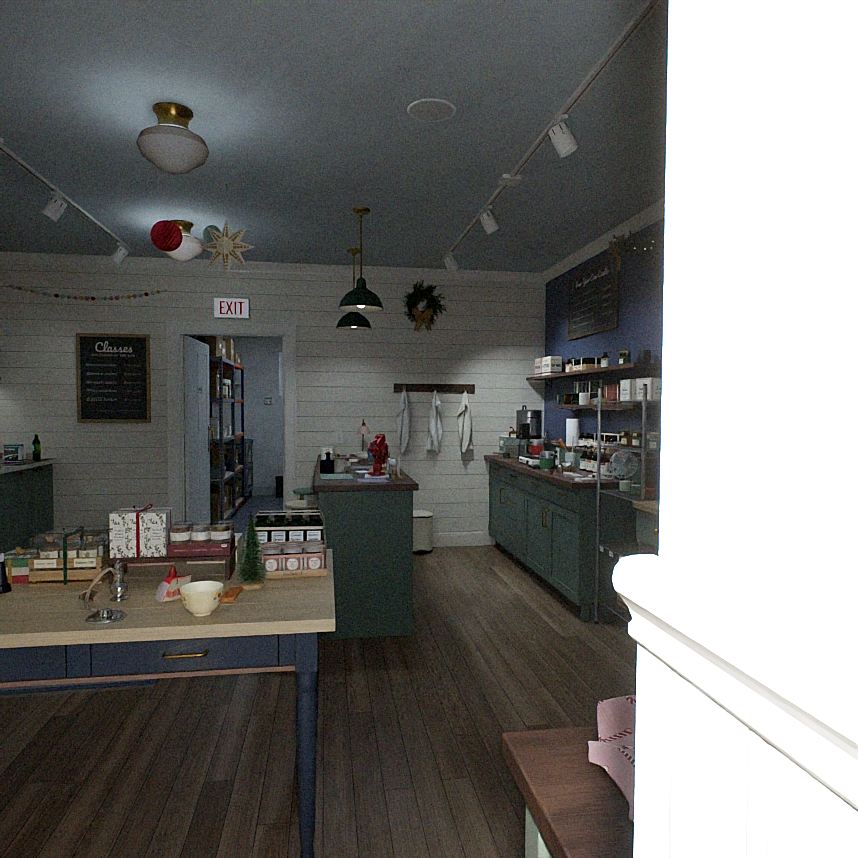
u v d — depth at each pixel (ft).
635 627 0.735
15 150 10.887
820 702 0.431
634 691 10.203
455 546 20.686
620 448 12.355
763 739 0.535
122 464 19.039
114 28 7.341
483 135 10.193
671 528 0.711
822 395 0.495
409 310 20.108
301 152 10.913
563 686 10.373
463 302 20.491
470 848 6.562
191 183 12.467
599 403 13.175
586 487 13.370
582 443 17.120
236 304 19.247
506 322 20.740
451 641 12.333
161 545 7.153
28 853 6.458
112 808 7.184
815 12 0.501
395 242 16.893
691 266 0.672
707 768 0.611
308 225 15.337
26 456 17.995
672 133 0.708
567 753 3.047
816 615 0.501
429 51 7.786
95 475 18.931
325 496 12.291
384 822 6.965
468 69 8.197
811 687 0.440
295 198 13.341
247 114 9.496
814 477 0.503
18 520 16.678
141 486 19.147
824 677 0.434
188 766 8.026
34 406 18.597
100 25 7.284
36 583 6.969
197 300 19.203
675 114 0.702
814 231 0.502
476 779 7.776
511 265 19.582
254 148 10.753
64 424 18.743
